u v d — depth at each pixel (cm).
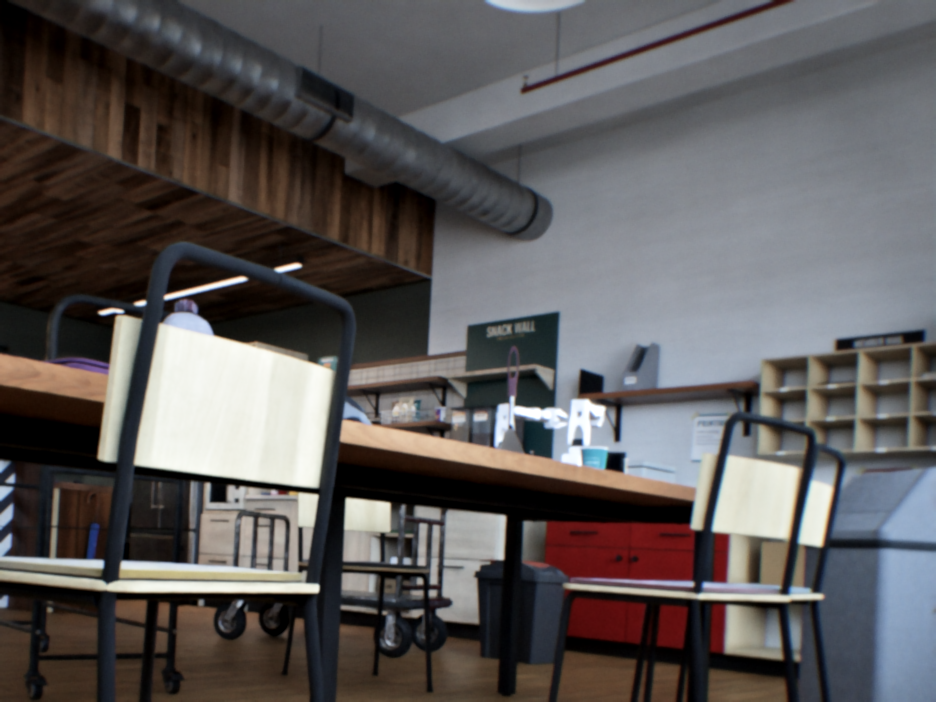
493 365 681.6
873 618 295.3
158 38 435.3
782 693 425.3
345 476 227.8
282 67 482.9
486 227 693.8
